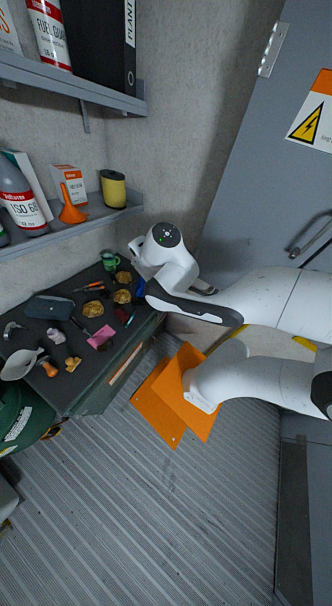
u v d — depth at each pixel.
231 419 1.332
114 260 1.002
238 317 0.253
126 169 0.772
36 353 0.613
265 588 0.857
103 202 0.763
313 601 0.718
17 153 0.418
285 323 0.226
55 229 0.548
